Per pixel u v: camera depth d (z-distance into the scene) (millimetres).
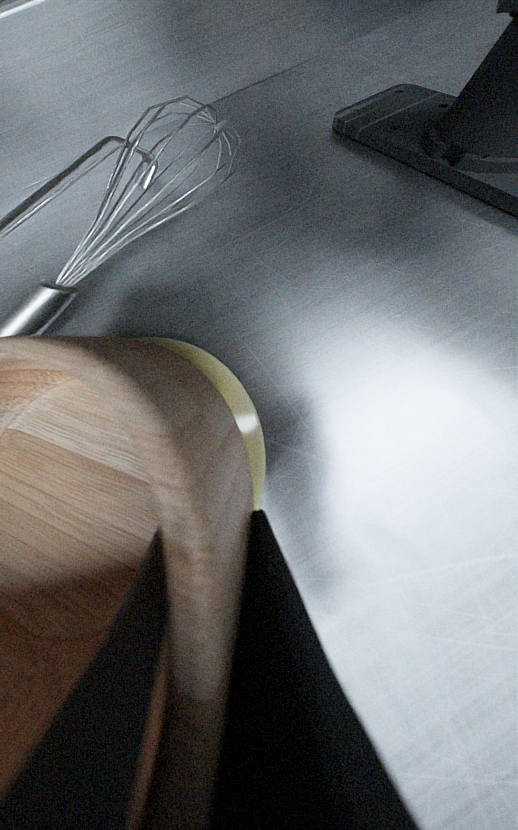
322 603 71
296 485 85
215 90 219
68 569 66
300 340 109
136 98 196
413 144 141
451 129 120
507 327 96
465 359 94
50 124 185
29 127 180
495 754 56
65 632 60
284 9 190
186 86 205
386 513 78
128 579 63
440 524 74
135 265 148
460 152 123
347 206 140
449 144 124
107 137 153
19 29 139
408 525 75
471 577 68
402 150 143
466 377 91
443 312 103
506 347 93
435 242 119
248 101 219
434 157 131
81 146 208
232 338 115
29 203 152
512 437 81
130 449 78
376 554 74
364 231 130
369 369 98
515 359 91
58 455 81
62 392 91
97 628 59
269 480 87
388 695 62
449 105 151
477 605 66
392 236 125
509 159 113
